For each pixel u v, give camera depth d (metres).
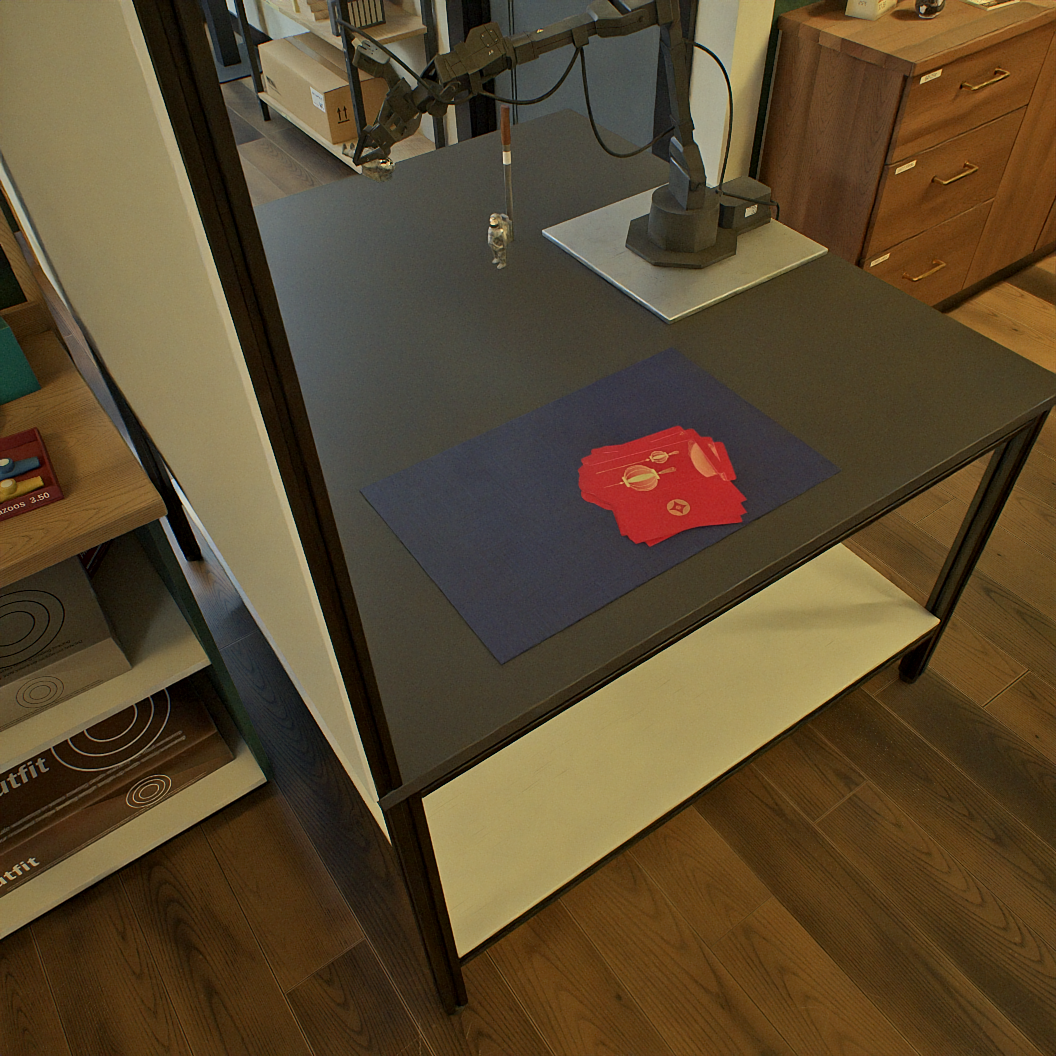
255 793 1.879
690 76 2.426
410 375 1.512
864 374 1.481
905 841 1.774
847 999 1.587
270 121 4.120
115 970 1.653
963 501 2.392
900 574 2.229
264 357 0.596
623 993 1.601
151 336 0.864
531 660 1.116
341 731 0.963
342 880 1.750
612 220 1.819
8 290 1.472
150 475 2.102
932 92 2.180
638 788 1.610
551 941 1.663
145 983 1.636
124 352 1.146
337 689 0.846
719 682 1.755
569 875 1.508
